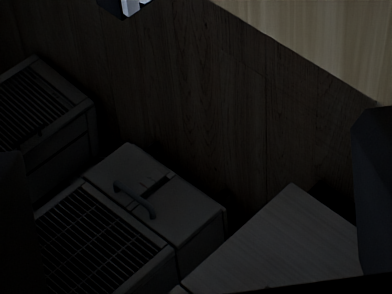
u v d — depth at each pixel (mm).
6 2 2472
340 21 341
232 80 1894
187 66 1990
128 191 2087
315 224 1709
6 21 2541
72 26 2274
